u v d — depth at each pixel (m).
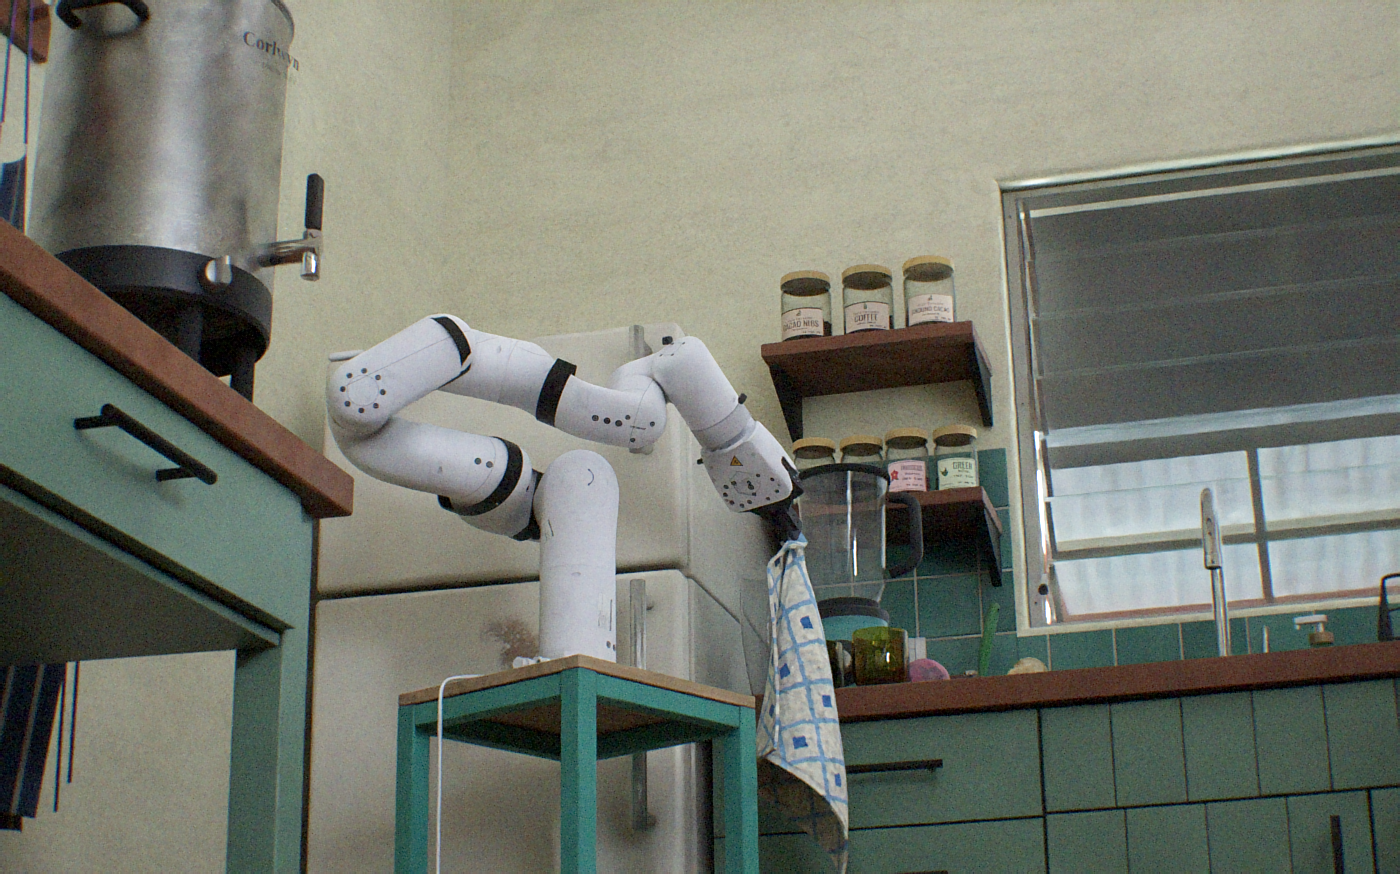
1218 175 3.777
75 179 1.930
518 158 4.118
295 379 3.408
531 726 2.814
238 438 1.875
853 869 2.913
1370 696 2.804
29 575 1.755
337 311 3.593
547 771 2.995
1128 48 3.858
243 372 2.002
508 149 4.131
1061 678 2.899
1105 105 3.834
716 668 3.175
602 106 4.107
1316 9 3.786
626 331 3.182
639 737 2.812
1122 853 2.825
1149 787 2.843
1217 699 2.857
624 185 4.038
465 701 2.622
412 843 2.624
